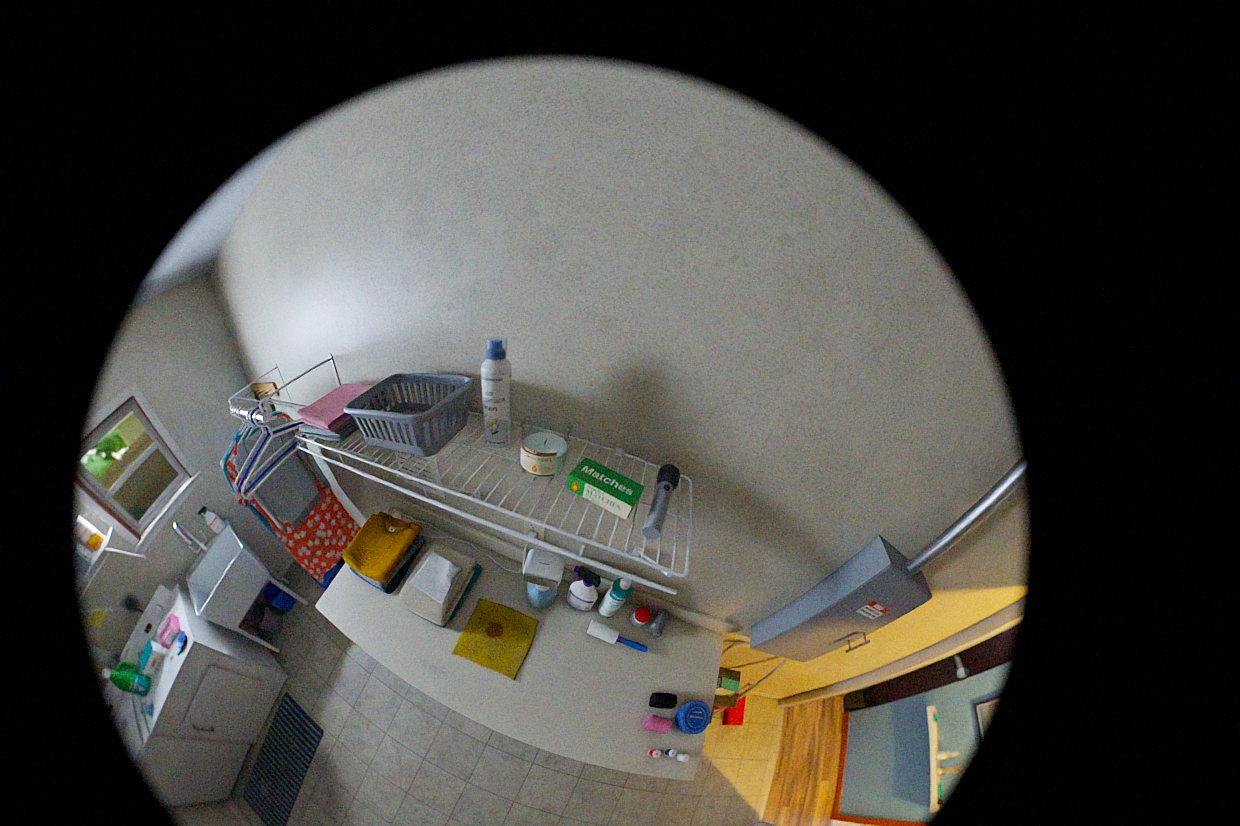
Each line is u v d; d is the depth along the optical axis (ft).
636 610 2.982
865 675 2.397
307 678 4.128
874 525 1.103
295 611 5.050
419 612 2.648
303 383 2.383
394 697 4.448
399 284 1.213
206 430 2.269
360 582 3.016
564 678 2.636
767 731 4.150
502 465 2.356
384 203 0.656
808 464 1.196
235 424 2.964
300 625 4.869
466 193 0.650
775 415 1.125
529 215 0.753
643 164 0.387
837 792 2.271
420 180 0.548
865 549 1.242
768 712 4.474
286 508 2.805
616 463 1.905
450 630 2.835
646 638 2.961
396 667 2.468
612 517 2.334
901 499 0.836
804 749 3.567
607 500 1.400
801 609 1.914
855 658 2.269
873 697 3.224
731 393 1.182
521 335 1.396
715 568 2.276
